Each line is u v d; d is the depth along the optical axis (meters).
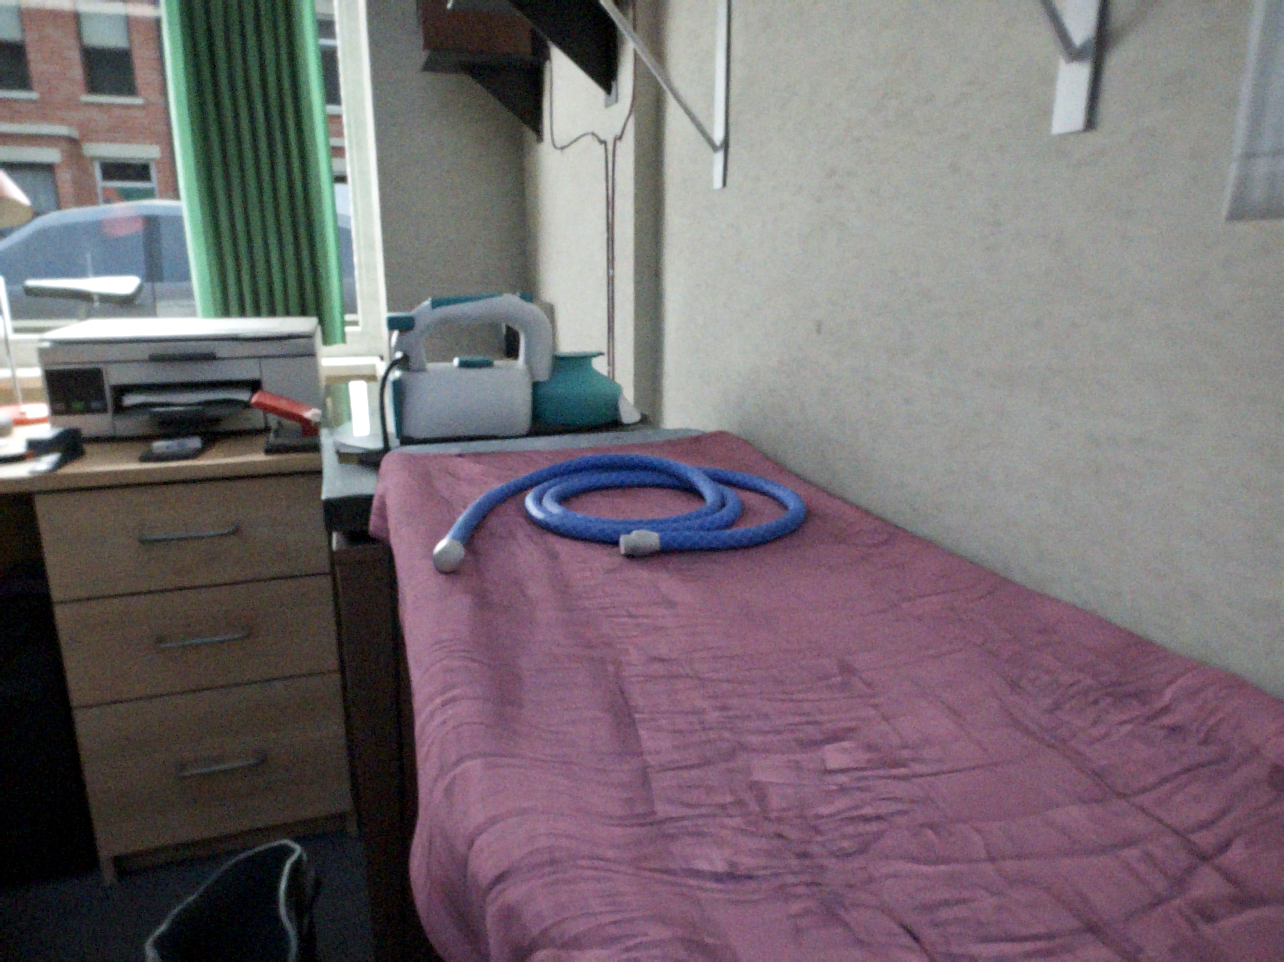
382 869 1.126
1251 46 0.301
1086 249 0.455
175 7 1.717
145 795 1.431
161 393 1.496
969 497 0.557
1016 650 0.401
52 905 1.431
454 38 1.336
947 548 0.582
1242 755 0.317
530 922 0.235
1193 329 0.401
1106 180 0.440
